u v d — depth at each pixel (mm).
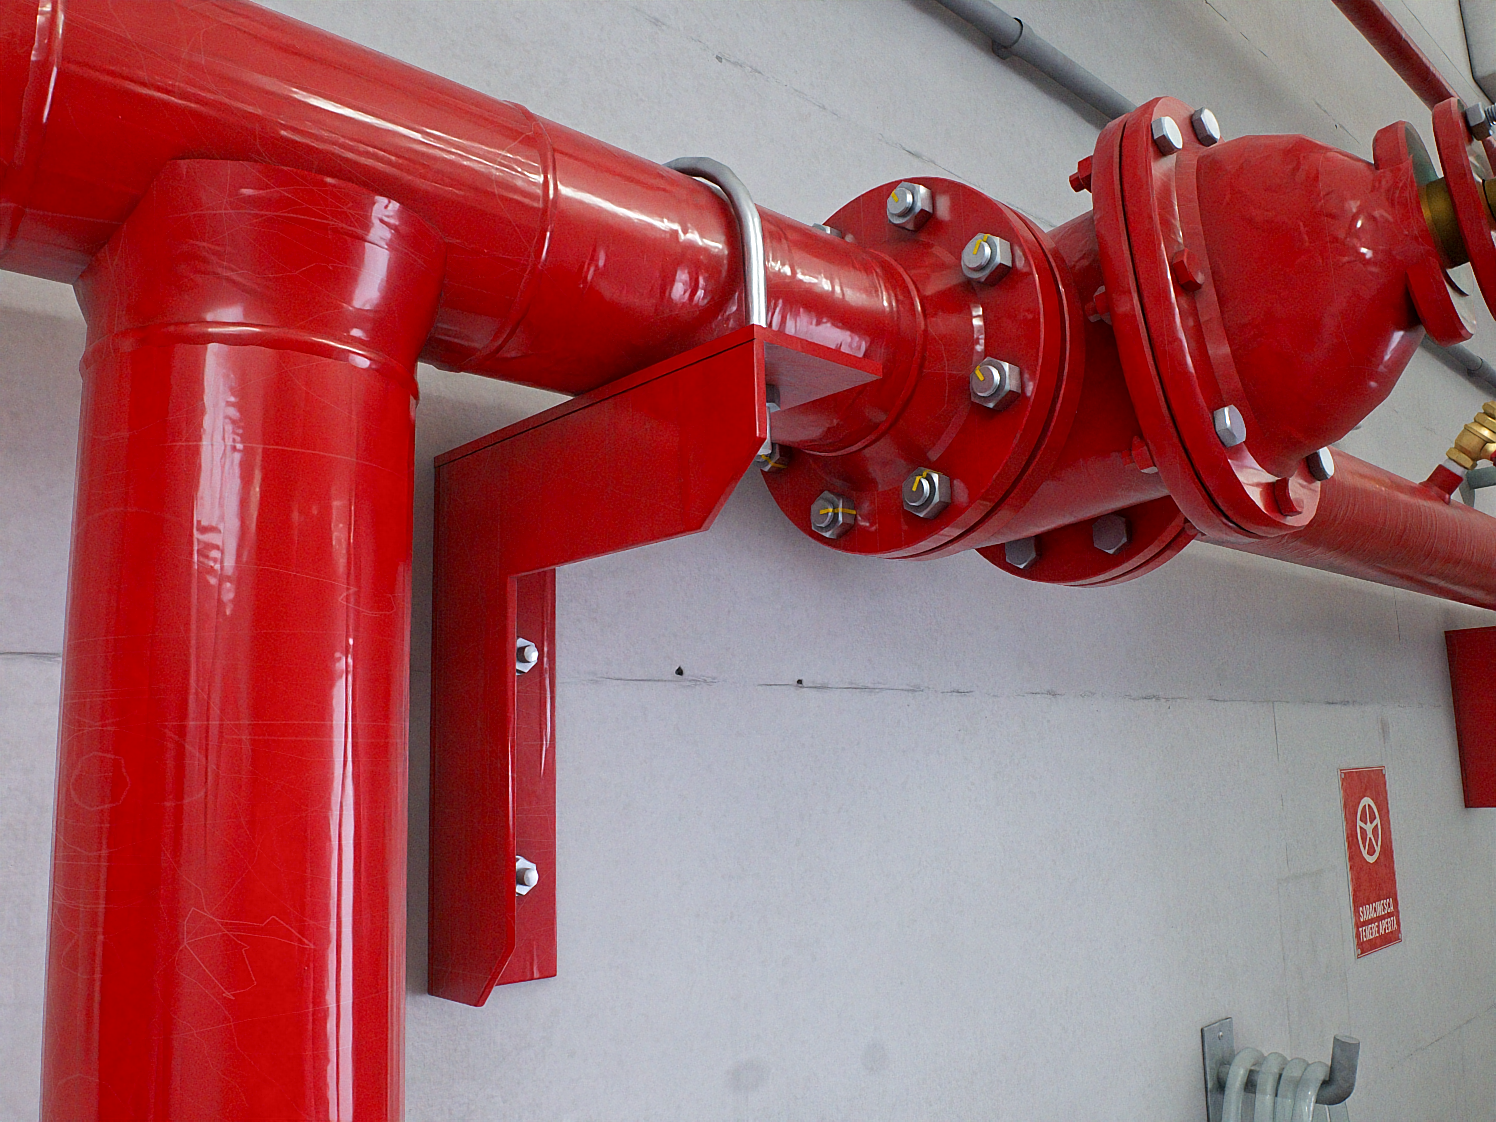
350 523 388
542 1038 627
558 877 649
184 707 353
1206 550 1251
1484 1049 1659
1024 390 607
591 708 680
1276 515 610
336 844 368
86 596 368
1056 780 994
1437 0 2405
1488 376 2099
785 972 753
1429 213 557
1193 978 1106
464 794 577
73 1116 338
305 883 359
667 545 738
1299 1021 1250
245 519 366
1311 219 577
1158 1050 1046
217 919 344
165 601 358
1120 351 608
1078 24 1231
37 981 471
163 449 366
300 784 362
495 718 563
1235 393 599
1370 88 1946
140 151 365
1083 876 1002
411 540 427
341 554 384
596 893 664
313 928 359
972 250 618
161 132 366
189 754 350
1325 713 1412
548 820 643
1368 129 1899
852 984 793
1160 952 1071
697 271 515
